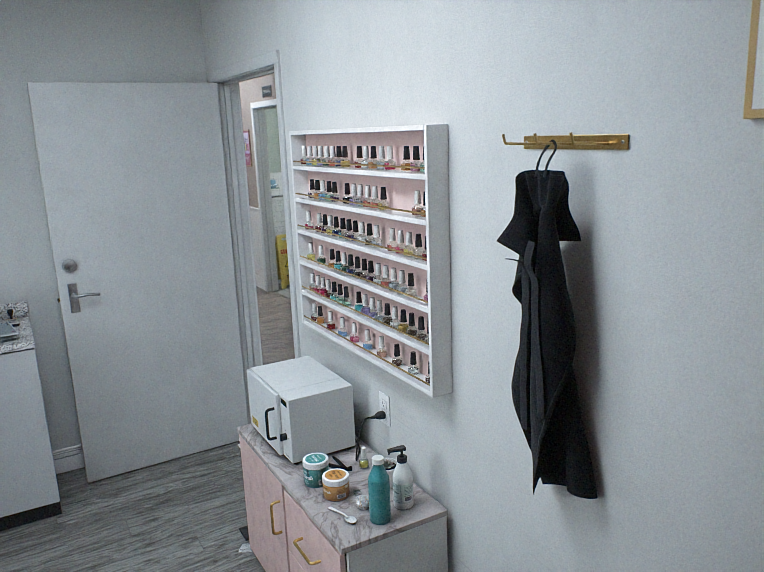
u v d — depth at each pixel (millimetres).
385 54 2023
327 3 2305
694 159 1176
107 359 3470
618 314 1377
